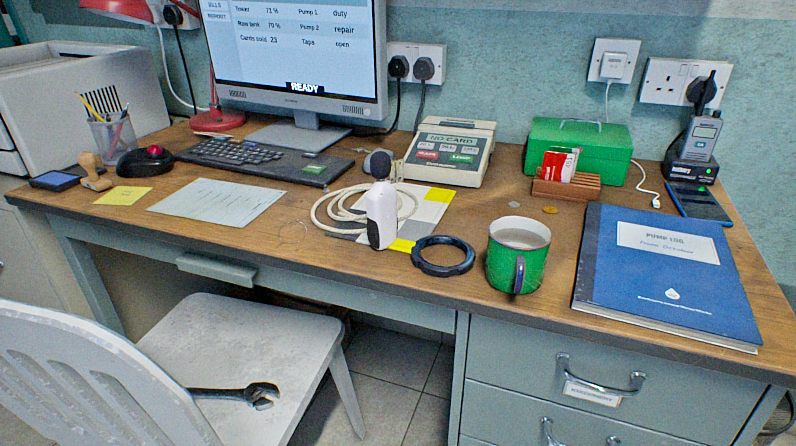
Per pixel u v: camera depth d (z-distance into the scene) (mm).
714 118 869
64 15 1411
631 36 925
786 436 1249
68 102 1039
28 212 950
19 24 1488
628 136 914
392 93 1165
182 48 1320
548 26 968
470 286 633
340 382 1080
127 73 1164
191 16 1224
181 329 992
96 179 889
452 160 912
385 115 1029
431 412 1314
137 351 458
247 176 948
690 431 631
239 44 1072
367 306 730
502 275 607
